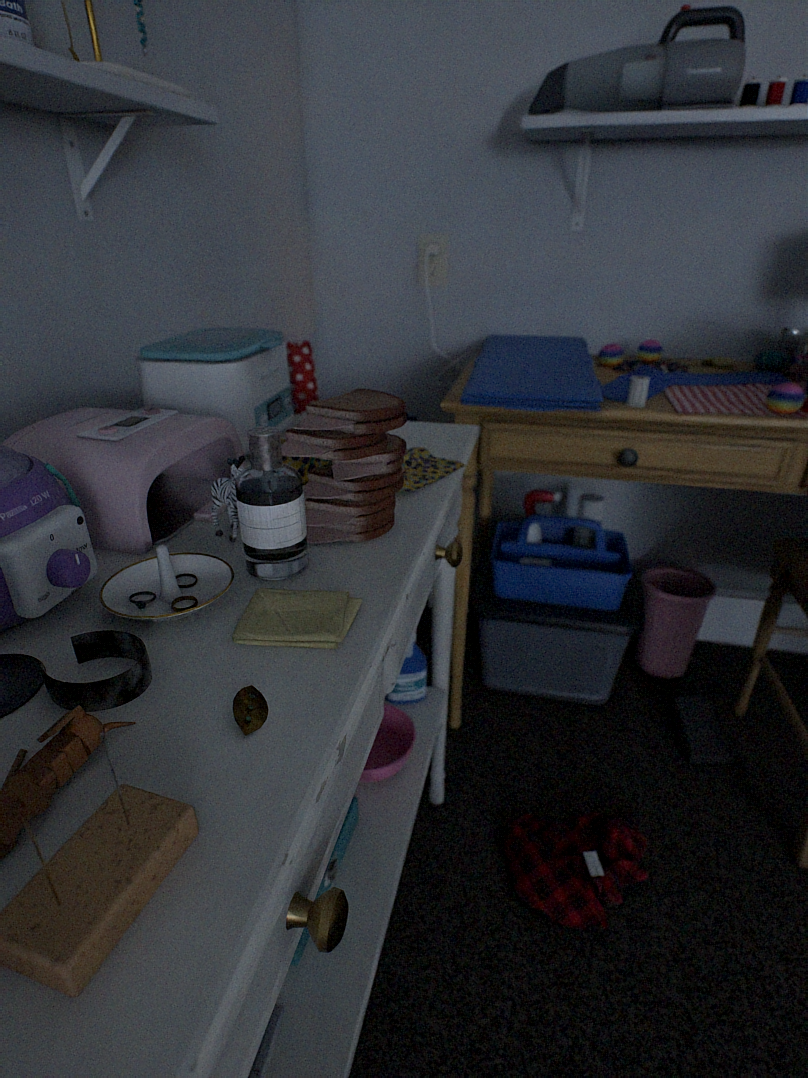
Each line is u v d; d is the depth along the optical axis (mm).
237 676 411
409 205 1421
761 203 1275
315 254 1515
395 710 971
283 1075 597
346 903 346
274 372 824
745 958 980
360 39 1302
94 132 793
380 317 1548
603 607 1388
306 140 1409
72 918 247
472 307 1490
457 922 1030
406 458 745
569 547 1451
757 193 1269
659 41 1079
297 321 1474
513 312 1474
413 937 1009
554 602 1410
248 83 1147
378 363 1601
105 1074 218
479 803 1242
